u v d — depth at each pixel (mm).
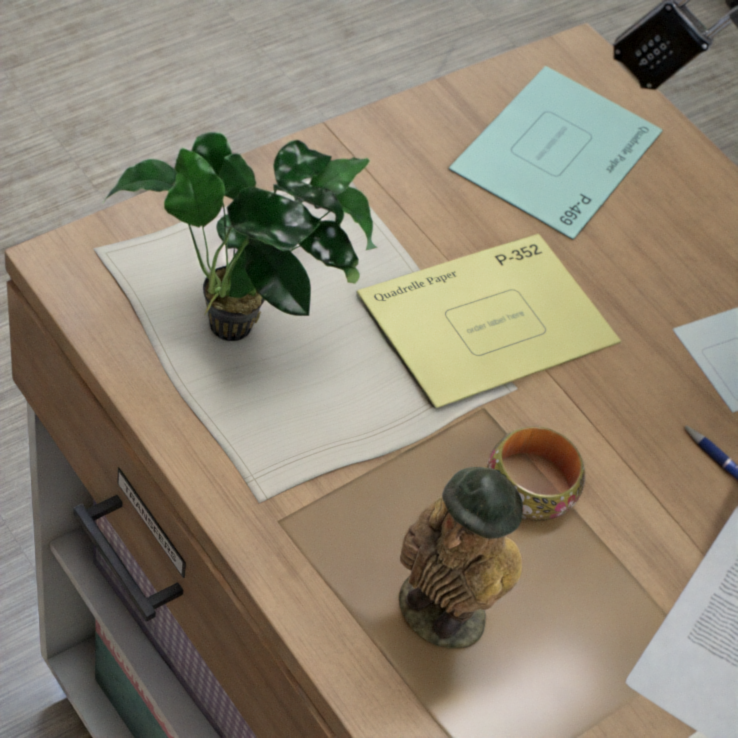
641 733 1160
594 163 1466
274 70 2810
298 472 1262
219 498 1246
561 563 1234
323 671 1173
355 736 1147
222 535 1229
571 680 1180
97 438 1355
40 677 2155
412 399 1307
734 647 1199
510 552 1083
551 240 1413
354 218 1208
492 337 1340
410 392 1311
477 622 1192
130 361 1311
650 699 1175
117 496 1374
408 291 1360
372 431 1286
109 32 2839
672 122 1510
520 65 1537
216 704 1640
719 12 2998
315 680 1168
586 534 1249
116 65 2793
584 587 1223
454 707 1163
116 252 1371
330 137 1464
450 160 1458
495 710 1164
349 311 1351
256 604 1201
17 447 2348
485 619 1198
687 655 1196
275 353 1323
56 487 1712
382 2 2932
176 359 1313
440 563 1099
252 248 1197
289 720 1239
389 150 1460
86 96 2746
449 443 1287
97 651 1958
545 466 1281
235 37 2851
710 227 1437
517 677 1179
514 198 1433
